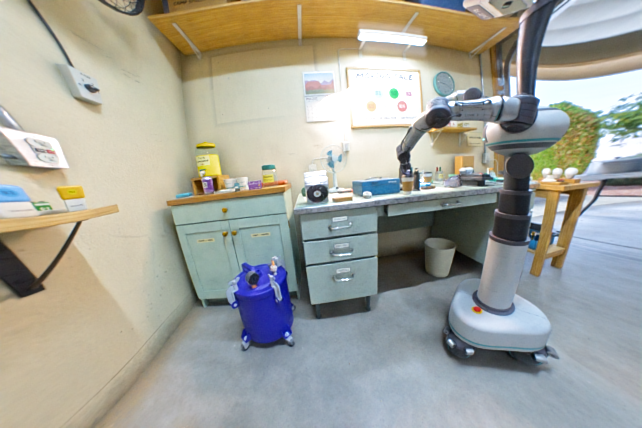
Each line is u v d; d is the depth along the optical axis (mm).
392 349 774
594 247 1221
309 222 846
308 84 1331
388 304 1085
